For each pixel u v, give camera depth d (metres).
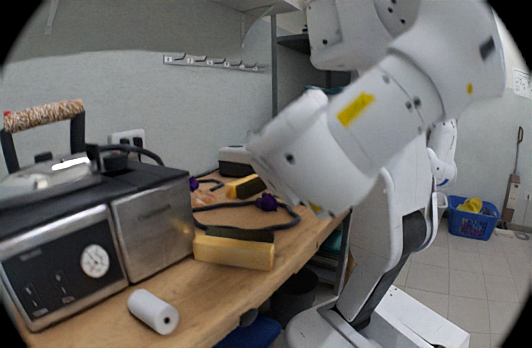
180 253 0.434
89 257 0.279
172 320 0.287
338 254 1.457
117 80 0.655
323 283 1.549
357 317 0.722
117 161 0.410
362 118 0.197
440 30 0.157
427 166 0.571
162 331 0.271
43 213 0.240
